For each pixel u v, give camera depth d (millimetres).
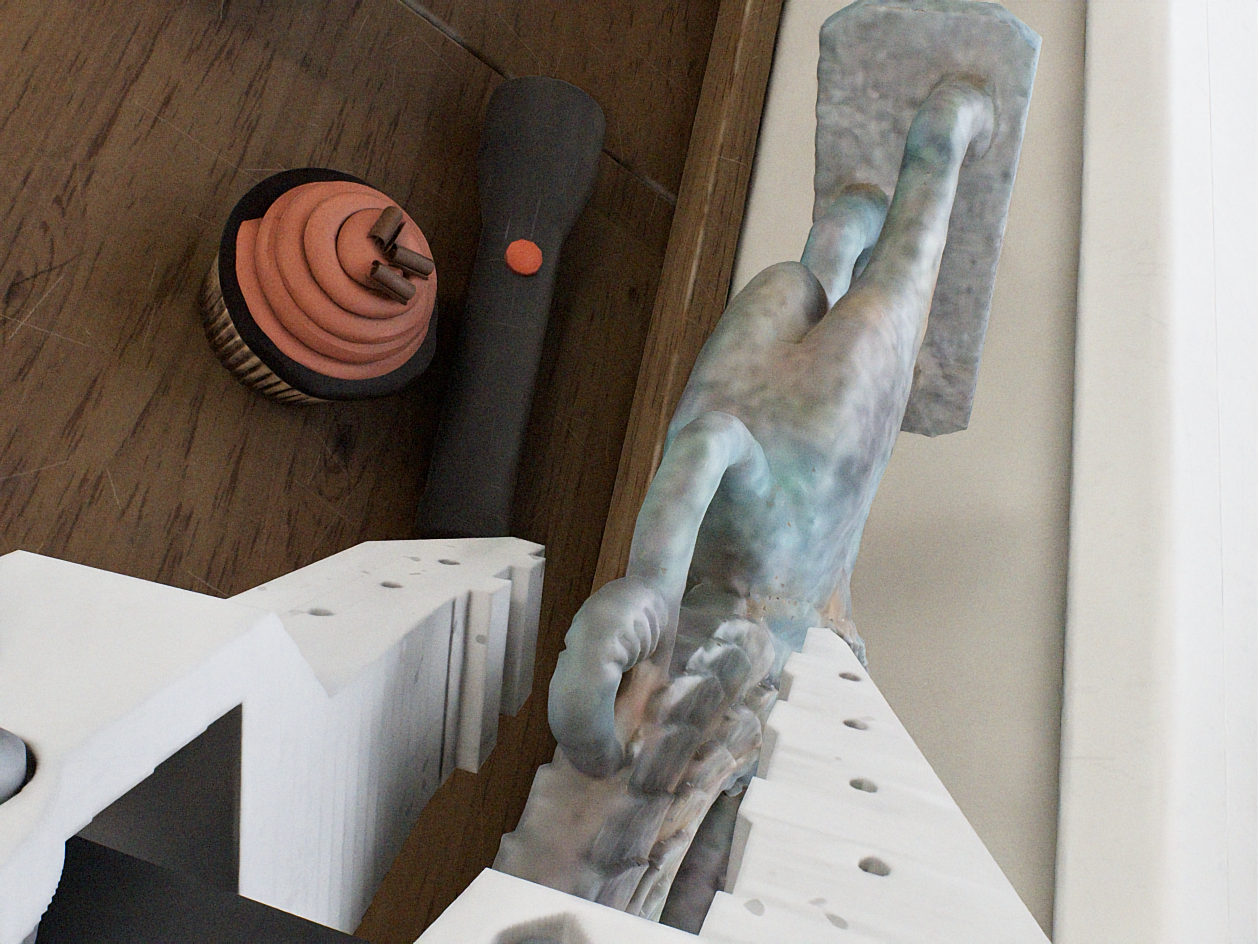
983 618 279
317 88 331
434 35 366
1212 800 209
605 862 80
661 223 425
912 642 293
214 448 290
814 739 76
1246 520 248
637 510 365
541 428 367
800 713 80
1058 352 295
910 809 67
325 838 71
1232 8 315
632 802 82
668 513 84
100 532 267
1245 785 221
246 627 55
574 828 80
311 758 66
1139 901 194
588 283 393
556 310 381
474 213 364
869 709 83
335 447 314
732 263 417
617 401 393
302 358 270
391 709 80
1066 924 203
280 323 268
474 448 316
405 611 86
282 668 60
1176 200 254
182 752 57
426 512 313
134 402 278
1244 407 260
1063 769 216
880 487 325
